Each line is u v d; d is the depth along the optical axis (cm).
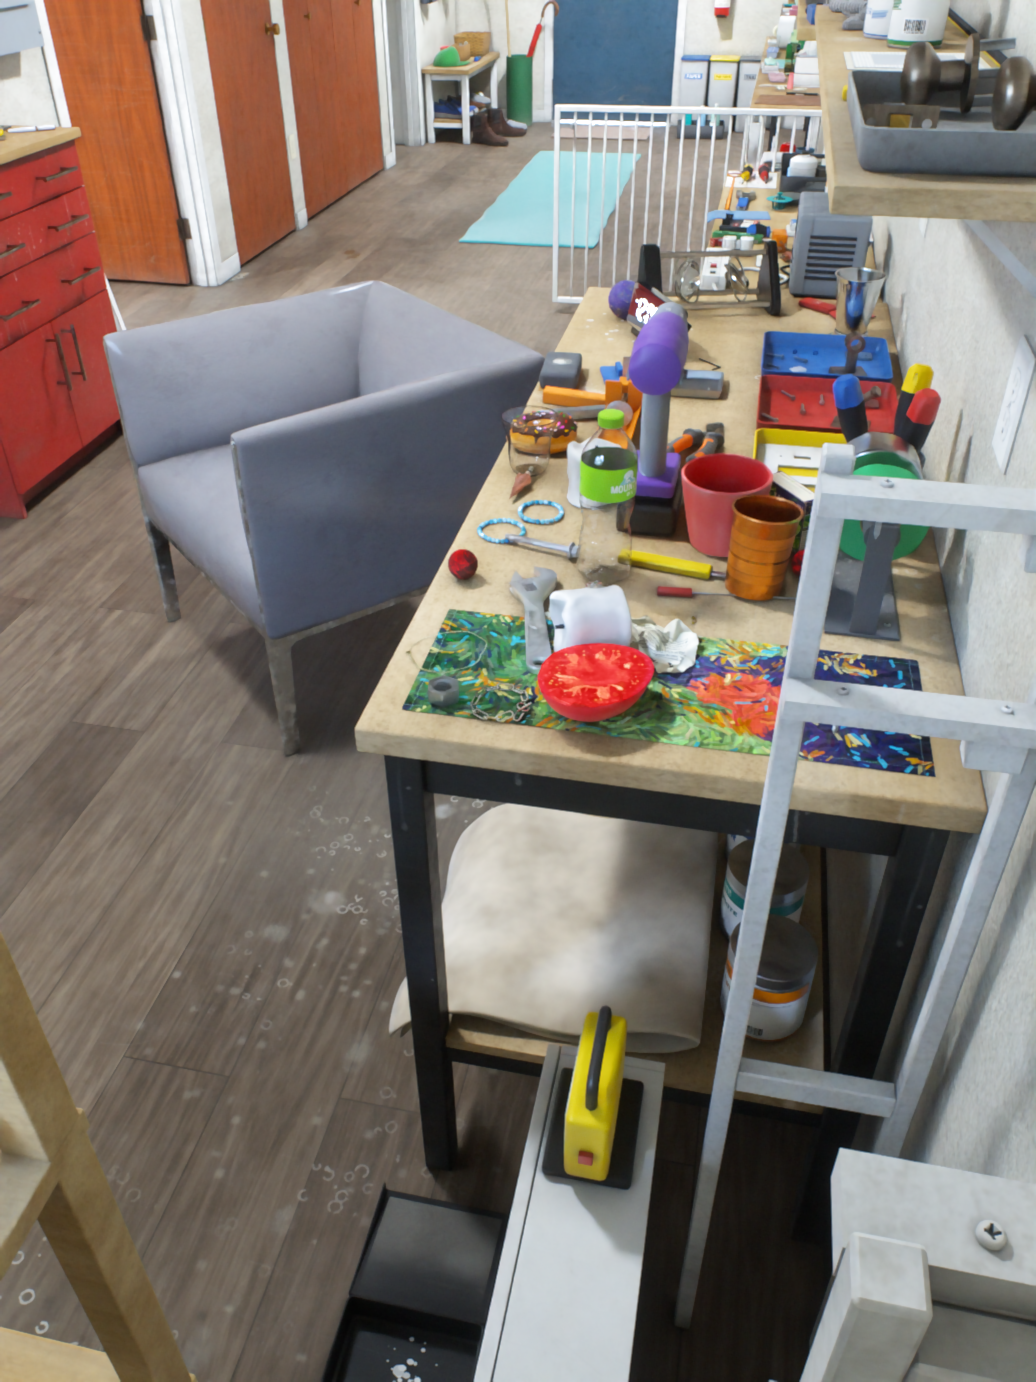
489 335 230.7
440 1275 141.0
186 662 261.1
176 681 254.9
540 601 124.4
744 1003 100.9
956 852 107.6
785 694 77.3
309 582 212.2
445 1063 142.9
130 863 207.4
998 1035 87.0
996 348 116.6
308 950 190.1
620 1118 112.7
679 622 120.1
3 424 304.0
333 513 207.5
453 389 210.5
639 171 702.1
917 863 105.3
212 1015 179.3
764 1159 158.3
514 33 821.0
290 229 580.2
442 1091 145.4
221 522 222.3
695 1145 160.1
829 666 115.5
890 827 104.7
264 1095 167.3
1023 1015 81.5
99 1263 75.9
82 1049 174.2
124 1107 165.9
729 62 783.4
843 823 105.6
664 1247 148.2
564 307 477.7
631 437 157.8
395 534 218.7
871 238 256.4
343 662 260.6
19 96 360.1
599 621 112.6
